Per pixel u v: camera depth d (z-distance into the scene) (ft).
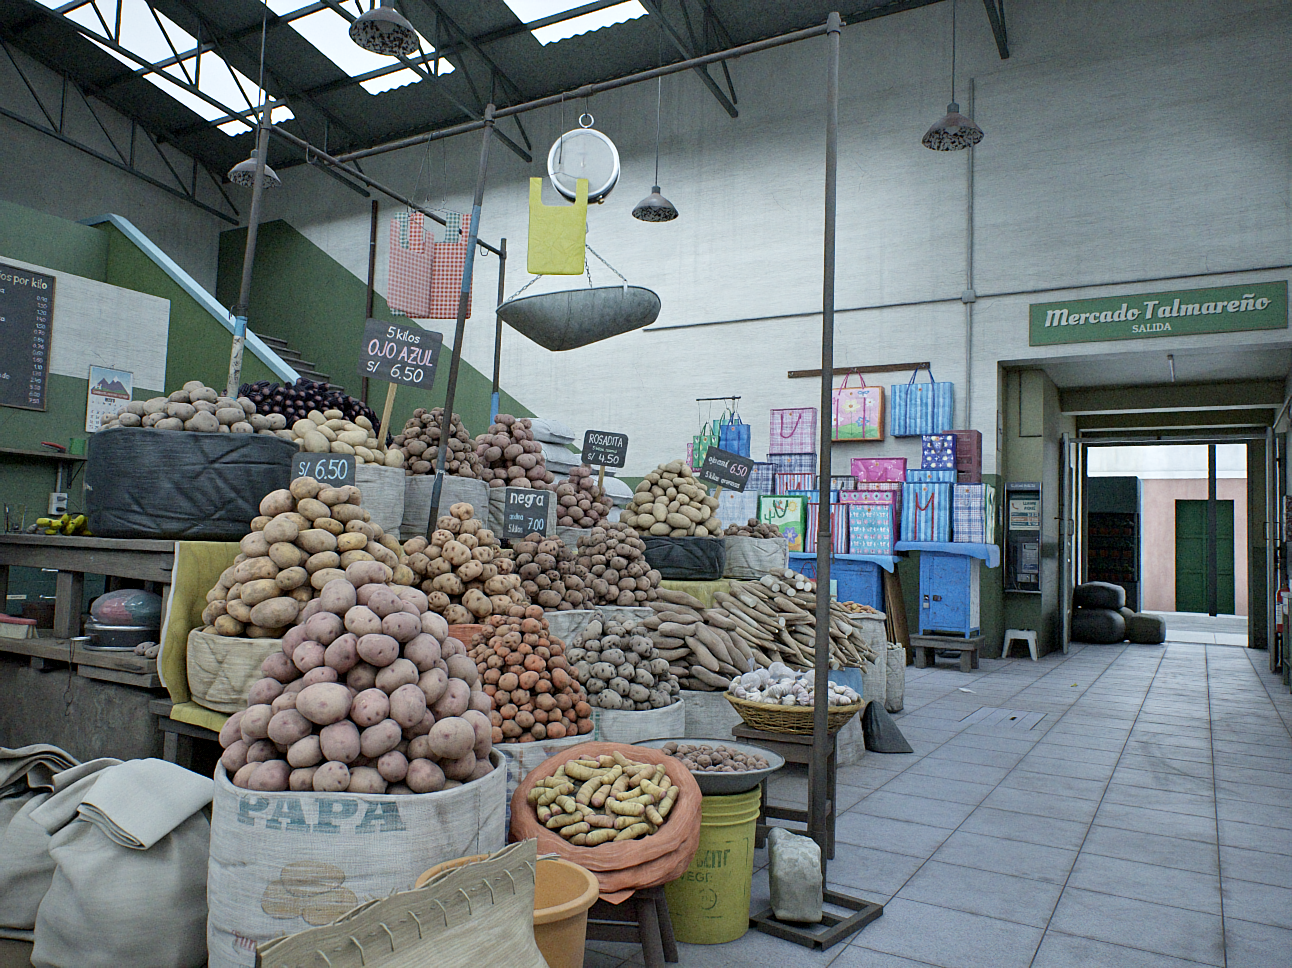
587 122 40.466
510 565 10.876
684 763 7.830
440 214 44.362
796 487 30.205
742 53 10.059
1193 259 28.639
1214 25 28.828
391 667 6.114
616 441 17.095
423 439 13.131
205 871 6.906
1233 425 38.279
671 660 11.249
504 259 16.929
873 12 34.275
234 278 51.700
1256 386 33.309
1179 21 29.318
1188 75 29.081
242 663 7.897
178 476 9.363
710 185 37.217
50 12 33.856
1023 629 31.275
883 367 33.128
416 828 5.725
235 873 5.712
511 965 3.520
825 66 35.147
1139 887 9.363
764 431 35.274
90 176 46.523
